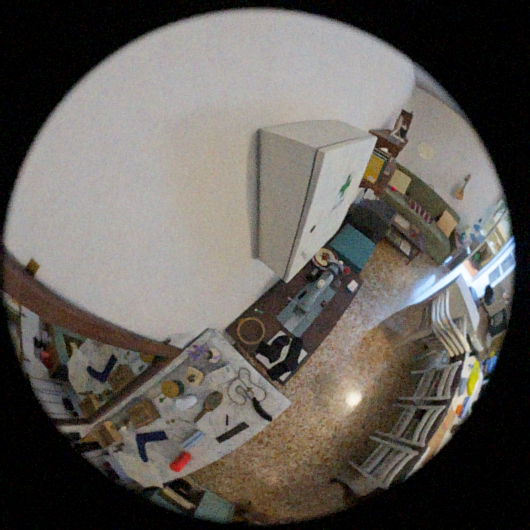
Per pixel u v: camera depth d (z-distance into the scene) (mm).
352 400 1269
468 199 1302
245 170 335
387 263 2110
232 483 759
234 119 226
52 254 123
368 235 1400
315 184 277
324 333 954
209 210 342
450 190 1617
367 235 1410
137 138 146
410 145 1835
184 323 569
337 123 364
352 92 334
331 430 1114
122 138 130
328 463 873
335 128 319
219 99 179
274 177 337
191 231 342
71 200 120
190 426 551
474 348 625
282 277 608
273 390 669
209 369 713
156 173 205
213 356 652
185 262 388
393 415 1065
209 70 127
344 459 869
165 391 564
